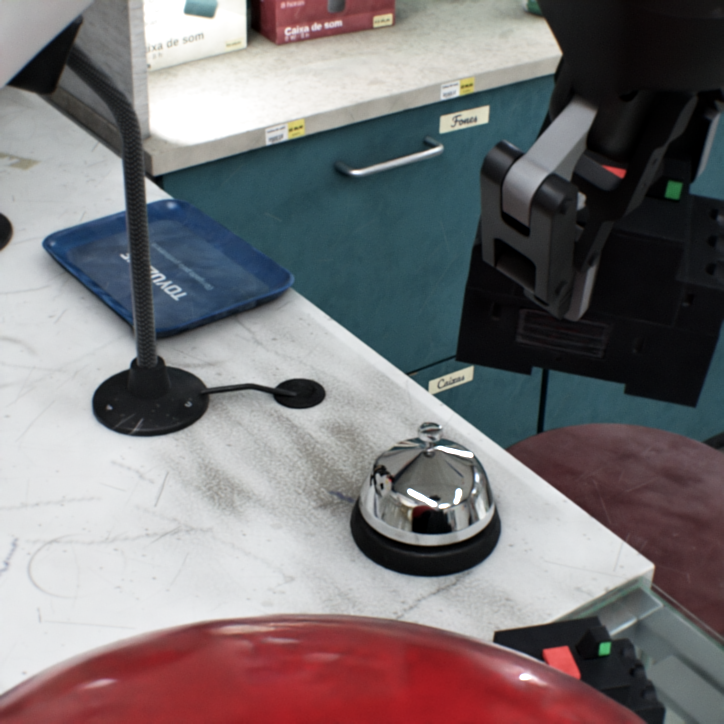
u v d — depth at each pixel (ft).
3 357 3.131
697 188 6.671
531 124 5.826
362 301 5.722
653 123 1.283
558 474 4.378
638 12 1.102
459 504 2.500
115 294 3.350
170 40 5.448
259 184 5.153
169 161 4.831
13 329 3.233
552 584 2.513
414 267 5.806
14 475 2.763
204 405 2.952
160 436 2.883
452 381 6.257
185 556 2.567
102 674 1.175
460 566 2.528
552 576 2.532
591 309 1.583
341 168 5.286
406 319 5.915
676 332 1.579
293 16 5.684
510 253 1.368
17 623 2.404
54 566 2.535
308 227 5.382
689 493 4.299
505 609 2.457
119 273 3.437
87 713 1.119
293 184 5.245
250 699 1.101
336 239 5.491
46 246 3.482
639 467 4.411
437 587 2.505
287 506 2.696
